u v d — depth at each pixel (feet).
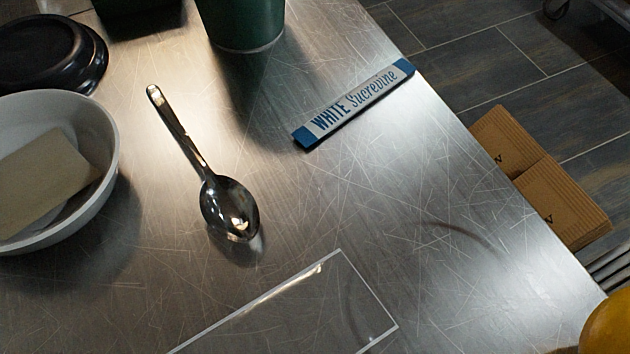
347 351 0.729
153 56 1.086
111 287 0.786
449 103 5.185
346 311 0.763
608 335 0.569
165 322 0.754
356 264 0.807
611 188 4.581
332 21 1.152
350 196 0.880
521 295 0.776
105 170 0.869
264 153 0.935
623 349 0.545
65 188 0.834
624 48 5.656
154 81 1.043
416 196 0.880
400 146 0.944
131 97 1.017
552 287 0.783
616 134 4.943
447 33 5.810
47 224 0.824
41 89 0.889
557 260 0.810
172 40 1.116
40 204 0.816
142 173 0.910
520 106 5.158
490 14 6.004
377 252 0.819
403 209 0.865
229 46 1.078
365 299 0.773
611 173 4.677
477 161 0.923
